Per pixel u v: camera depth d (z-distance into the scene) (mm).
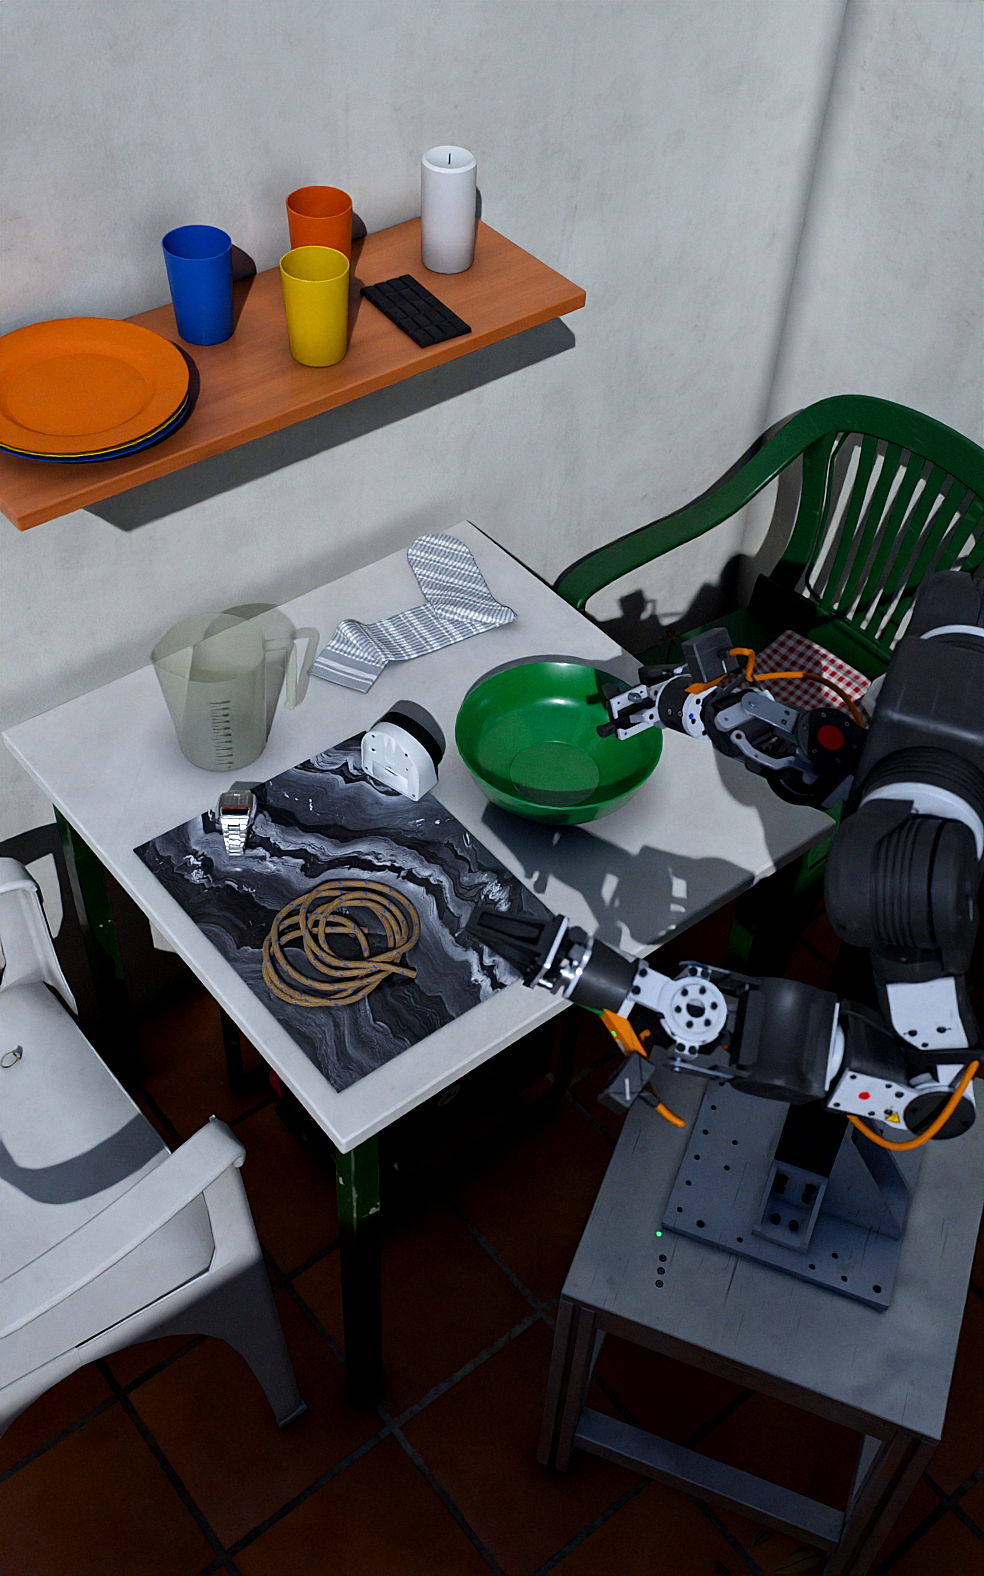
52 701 2035
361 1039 1673
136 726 1968
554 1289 2272
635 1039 1336
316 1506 2068
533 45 1905
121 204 1685
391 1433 2131
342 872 1822
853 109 2269
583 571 2336
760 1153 1877
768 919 2039
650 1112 1919
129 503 1924
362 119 1813
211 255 1727
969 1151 1904
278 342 1748
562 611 2145
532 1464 2113
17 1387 1735
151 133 1660
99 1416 2133
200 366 1711
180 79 1646
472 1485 2092
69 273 1694
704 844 1877
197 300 1695
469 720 1921
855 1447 2147
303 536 2143
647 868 1849
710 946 2689
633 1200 1841
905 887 1207
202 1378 2170
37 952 2060
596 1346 2074
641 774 1900
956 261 2243
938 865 1202
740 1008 1372
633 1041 1335
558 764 1946
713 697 1636
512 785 1917
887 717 1286
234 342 1744
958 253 2235
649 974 1332
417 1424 2140
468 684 2042
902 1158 1882
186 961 1754
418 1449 2119
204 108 1681
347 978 1724
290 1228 2318
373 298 1806
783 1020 1344
